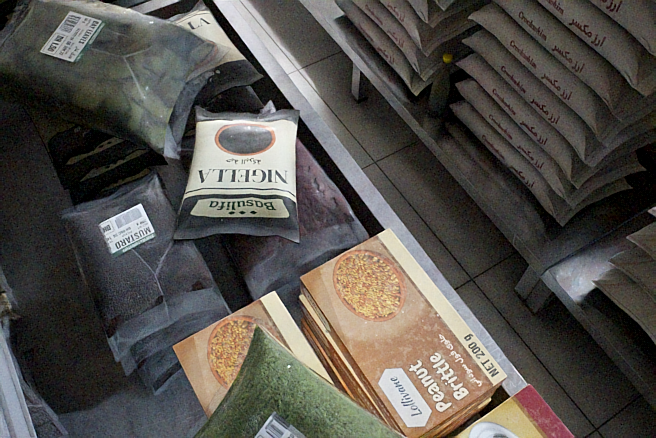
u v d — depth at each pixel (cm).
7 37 61.3
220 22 77.9
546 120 127.8
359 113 184.9
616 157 131.3
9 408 29.6
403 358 46.3
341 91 189.8
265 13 209.8
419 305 48.7
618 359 125.9
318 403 37.9
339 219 57.8
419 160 175.2
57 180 72.4
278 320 47.9
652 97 119.7
